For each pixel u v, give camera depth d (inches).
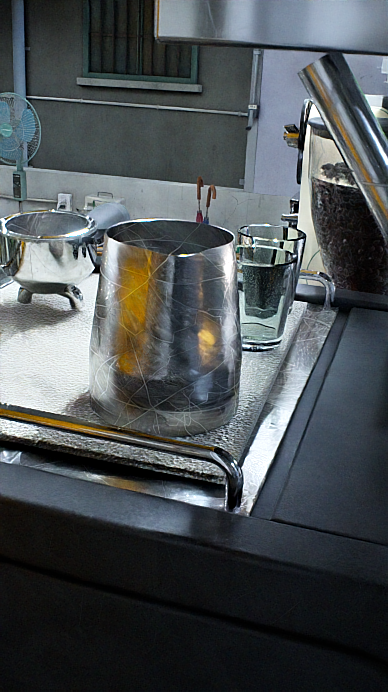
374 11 6.44
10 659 13.74
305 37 6.69
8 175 196.01
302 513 12.88
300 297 24.20
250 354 18.95
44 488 12.93
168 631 12.27
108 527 12.13
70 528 12.35
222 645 12.02
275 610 11.64
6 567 12.95
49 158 229.45
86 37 211.17
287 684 11.89
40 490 12.87
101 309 14.56
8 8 216.78
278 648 11.69
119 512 12.39
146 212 187.72
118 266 13.99
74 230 21.50
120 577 12.39
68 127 224.02
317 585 11.23
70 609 12.79
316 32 6.65
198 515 12.42
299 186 173.77
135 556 12.13
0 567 12.98
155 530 11.99
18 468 13.49
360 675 11.39
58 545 12.57
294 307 22.61
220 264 14.06
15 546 12.89
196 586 11.96
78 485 13.08
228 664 12.13
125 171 223.34
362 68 160.66
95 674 13.17
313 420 16.17
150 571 12.14
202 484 13.81
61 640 13.13
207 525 12.17
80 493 12.85
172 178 219.62
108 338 14.43
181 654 12.37
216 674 12.28
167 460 14.01
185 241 16.11
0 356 18.05
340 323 22.75
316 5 6.57
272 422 16.25
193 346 14.06
